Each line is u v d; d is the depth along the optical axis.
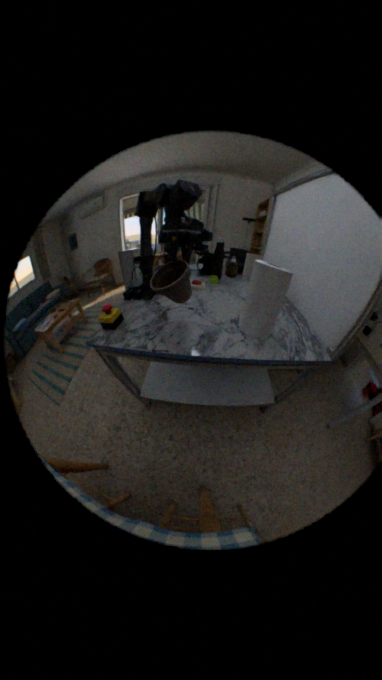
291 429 0.743
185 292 0.319
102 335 0.344
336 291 0.350
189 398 0.692
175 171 0.861
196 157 0.540
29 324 0.682
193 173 0.945
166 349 0.337
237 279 0.880
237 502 0.363
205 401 0.689
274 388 1.026
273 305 0.321
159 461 0.542
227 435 0.730
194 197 0.166
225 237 1.927
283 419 0.812
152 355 0.353
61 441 0.331
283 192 0.479
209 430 0.750
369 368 1.257
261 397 0.728
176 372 0.809
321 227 0.323
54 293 1.260
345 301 0.309
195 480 0.482
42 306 1.010
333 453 0.494
